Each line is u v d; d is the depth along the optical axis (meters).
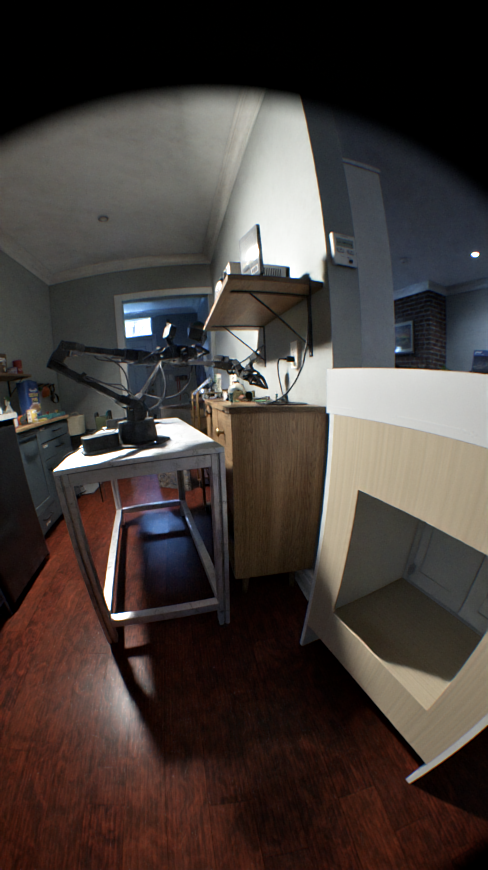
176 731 0.694
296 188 0.614
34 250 1.748
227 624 1.076
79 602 1.247
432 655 0.661
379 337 0.931
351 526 0.633
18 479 1.313
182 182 1.215
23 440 1.571
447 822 0.309
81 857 0.346
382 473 0.511
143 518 2.067
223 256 1.923
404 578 1.009
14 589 1.178
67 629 1.084
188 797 0.512
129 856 0.365
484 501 0.310
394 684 0.525
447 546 0.815
